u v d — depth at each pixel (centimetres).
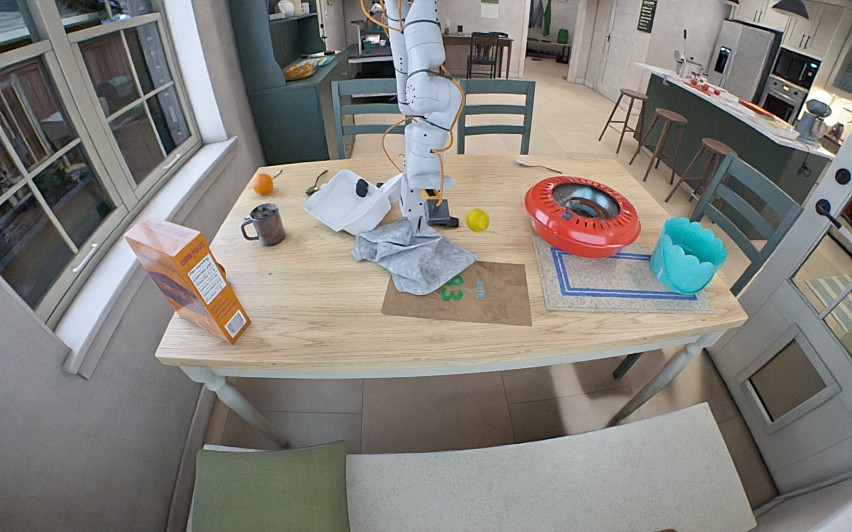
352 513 65.8
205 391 123.7
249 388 135.7
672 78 240.7
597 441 76.0
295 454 67.3
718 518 54.7
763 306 105.2
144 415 86.1
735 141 204.1
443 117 61.4
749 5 251.7
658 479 65.9
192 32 112.2
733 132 204.3
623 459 71.5
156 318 100.0
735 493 58.0
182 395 109.2
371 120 366.7
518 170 117.7
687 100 250.8
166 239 50.5
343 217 95.9
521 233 91.0
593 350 66.6
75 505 49.9
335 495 61.5
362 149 307.1
